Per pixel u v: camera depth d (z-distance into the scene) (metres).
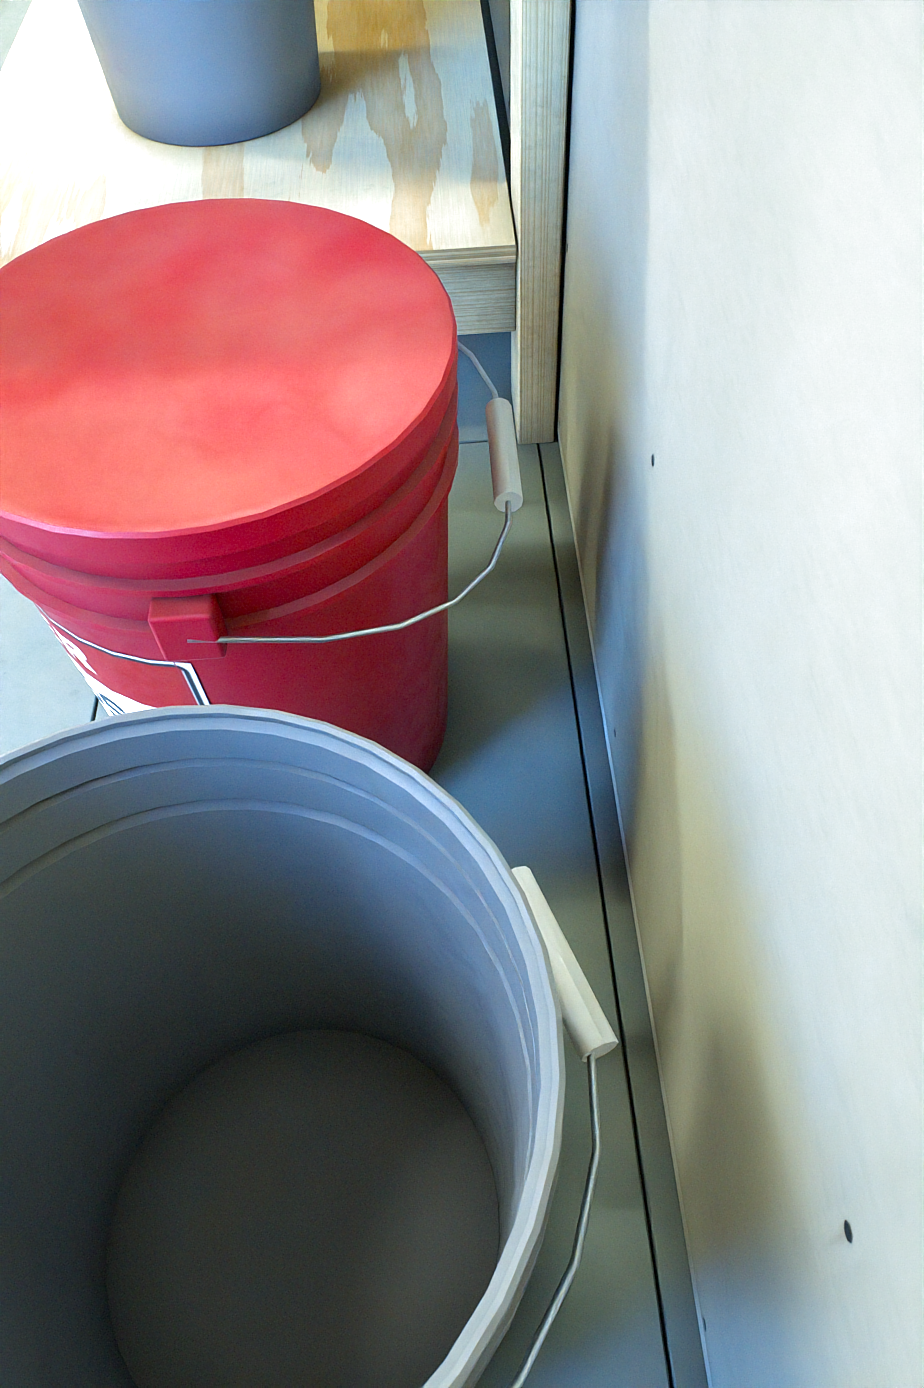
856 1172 0.333
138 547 0.512
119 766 0.472
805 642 0.349
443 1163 0.684
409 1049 0.718
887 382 0.271
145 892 0.552
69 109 1.087
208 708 0.457
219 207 0.679
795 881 0.377
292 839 0.530
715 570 0.464
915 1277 0.291
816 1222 0.379
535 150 0.847
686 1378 0.615
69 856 0.502
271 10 0.959
